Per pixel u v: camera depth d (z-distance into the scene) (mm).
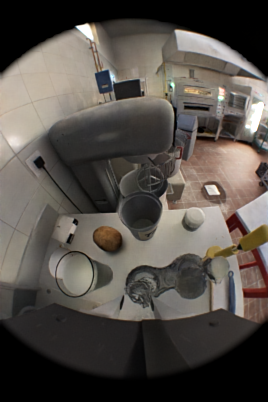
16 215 252
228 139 2486
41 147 353
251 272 679
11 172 234
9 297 140
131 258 298
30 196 314
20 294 174
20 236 256
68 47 255
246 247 137
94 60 597
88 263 188
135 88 504
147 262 285
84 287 159
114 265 291
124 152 388
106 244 273
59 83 352
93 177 525
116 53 1352
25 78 160
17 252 231
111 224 378
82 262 190
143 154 413
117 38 966
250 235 130
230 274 209
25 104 222
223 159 1884
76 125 301
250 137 2016
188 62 1313
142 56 1423
